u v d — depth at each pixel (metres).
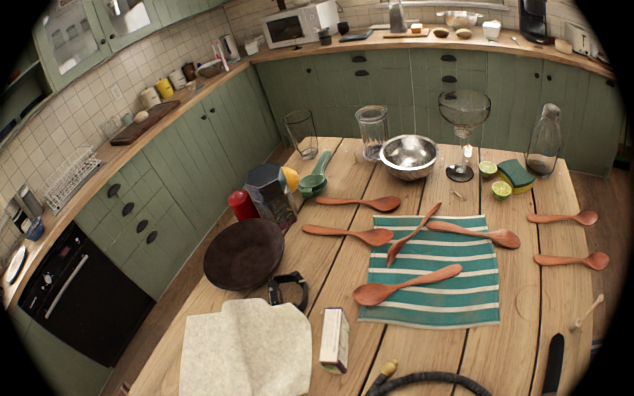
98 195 1.211
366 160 0.749
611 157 1.192
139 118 1.513
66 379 0.901
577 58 1.012
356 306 0.460
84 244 1.137
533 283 0.381
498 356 0.321
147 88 1.899
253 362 0.419
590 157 1.326
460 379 0.307
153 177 1.523
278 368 0.404
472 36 1.430
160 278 1.689
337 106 2.102
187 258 1.897
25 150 1.088
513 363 0.301
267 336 0.451
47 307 0.897
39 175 1.216
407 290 0.455
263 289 0.531
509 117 1.537
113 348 1.258
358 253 0.540
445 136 1.877
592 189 1.359
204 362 0.432
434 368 0.345
